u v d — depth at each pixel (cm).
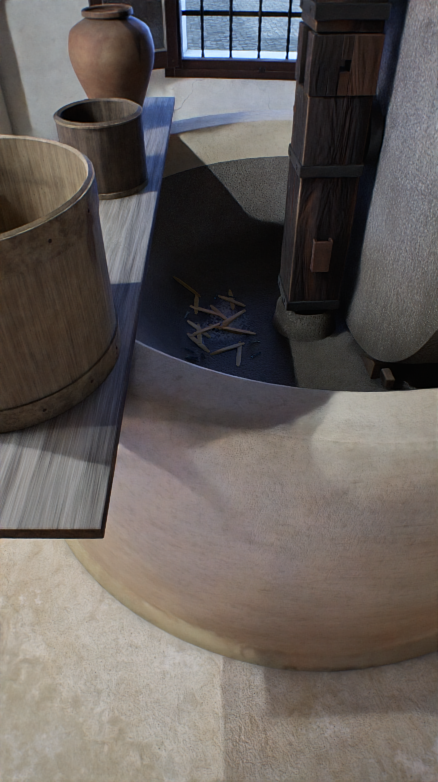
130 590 156.0
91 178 83.5
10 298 75.9
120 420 95.1
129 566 141.7
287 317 178.3
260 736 134.2
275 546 107.0
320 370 170.0
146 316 177.0
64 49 288.4
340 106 130.9
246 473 97.6
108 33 168.1
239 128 212.7
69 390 92.6
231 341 180.7
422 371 169.3
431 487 94.9
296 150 145.8
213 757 131.0
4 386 85.0
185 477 102.9
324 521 100.2
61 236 76.8
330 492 96.1
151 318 178.8
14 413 88.8
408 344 131.0
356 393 101.7
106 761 130.3
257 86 297.6
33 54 289.3
